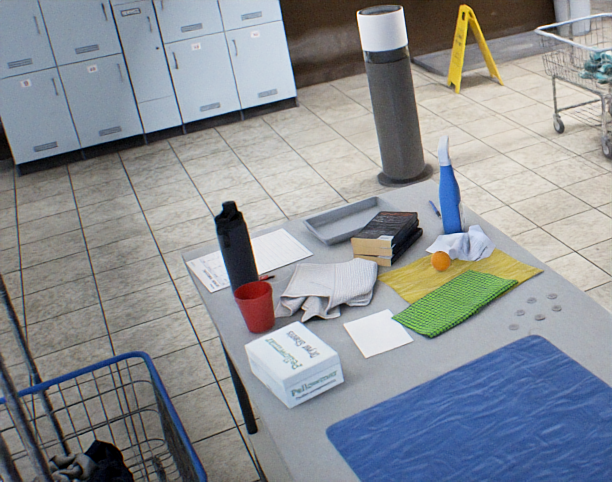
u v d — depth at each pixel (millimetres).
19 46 5172
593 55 5097
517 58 7039
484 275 2156
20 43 5170
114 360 2283
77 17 5305
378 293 2119
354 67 6935
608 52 5017
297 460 1584
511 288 2099
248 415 2578
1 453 1203
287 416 1703
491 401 1705
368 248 2246
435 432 1629
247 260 2078
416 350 1887
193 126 5952
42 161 5483
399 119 4742
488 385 1752
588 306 2006
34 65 5252
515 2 7543
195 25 5714
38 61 5257
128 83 5594
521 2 7575
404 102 4725
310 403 1738
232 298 2139
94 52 5423
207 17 5741
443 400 1717
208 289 2180
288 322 2022
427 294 2094
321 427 1667
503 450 1573
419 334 1944
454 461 1554
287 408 1727
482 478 1510
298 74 6708
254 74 6032
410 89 4742
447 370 1814
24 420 1517
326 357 1760
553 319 1966
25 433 1523
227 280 2217
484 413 1672
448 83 6527
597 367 1791
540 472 1515
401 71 4662
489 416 1663
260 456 2512
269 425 1680
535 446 1578
